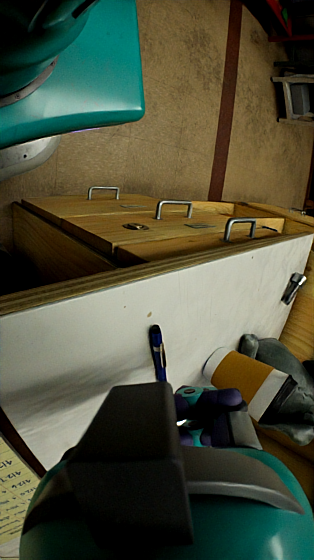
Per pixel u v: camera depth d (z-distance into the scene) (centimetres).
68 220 39.1
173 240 34.2
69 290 12.7
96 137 80.9
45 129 21.1
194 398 10.4
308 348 56.9
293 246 38.2
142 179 103.9
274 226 113.6
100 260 30.4
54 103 19.9
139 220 44.4
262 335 44.2
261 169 176.6
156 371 20.5
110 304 14.0
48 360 12.1
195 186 129.6
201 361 26.7
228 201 157.8
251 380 23.3
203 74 100.2
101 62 20.7
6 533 12.1
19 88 15.6
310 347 56.4
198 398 10.4
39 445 13.6
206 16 82.0
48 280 48.6
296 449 57.6
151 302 16.5
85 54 19.0
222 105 119.2
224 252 23.0
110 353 15.5
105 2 16.3
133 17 19.5
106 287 13.7
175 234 37.6
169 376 22.6
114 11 17.7
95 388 15.7
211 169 133.7
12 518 12.1
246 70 120.7
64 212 45.4
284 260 36.5
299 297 57.4
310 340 56.3
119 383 17.4
